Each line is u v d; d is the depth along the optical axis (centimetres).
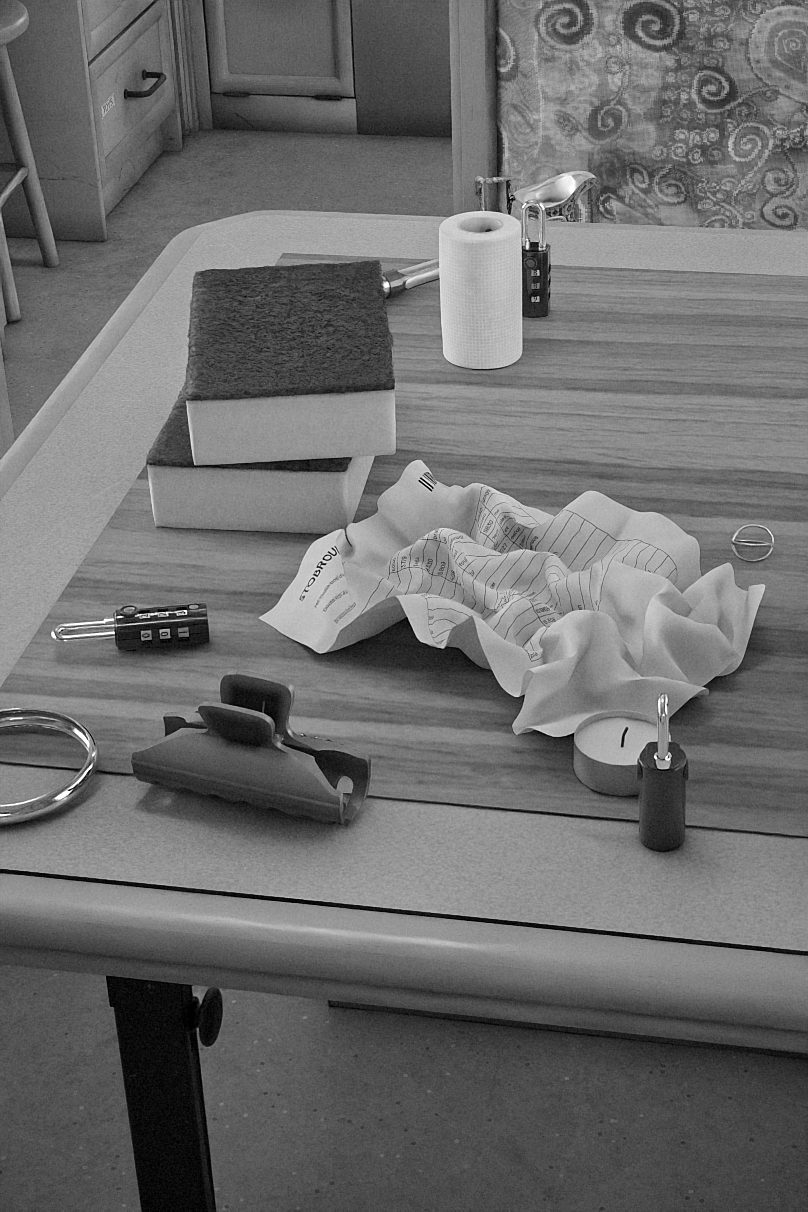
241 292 107.9
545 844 81.1
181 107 359.6
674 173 193.2
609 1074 169.3
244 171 349.9
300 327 104.0
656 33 186.7
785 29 184.4
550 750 86.1
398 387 115.5
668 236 133.0
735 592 94.4
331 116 362.8
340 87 359.7
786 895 78.0
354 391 98.4
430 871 79.9
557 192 176.2
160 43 346.3
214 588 97.9
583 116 192.0
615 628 89.2
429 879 79.5
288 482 100.6
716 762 85.0
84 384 117.8
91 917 78.8
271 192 341.2
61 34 309.3
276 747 81.4
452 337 116.6
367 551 97.8
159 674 91.8
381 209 333.2
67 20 308.0
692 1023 75.4
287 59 359.9
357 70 357.8
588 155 193.8
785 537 100.2
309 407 98.7
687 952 75.8
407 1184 160.1
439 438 110.1
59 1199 160.0
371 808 83.4
